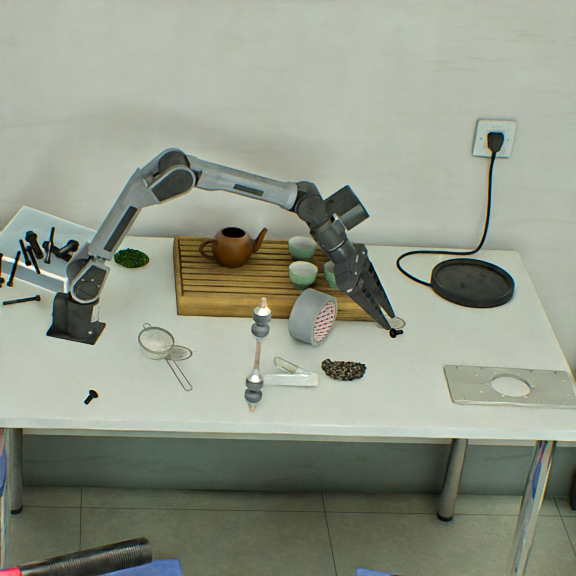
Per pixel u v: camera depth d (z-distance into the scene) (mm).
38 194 3413
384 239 3545
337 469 3902
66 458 3816
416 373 3099
